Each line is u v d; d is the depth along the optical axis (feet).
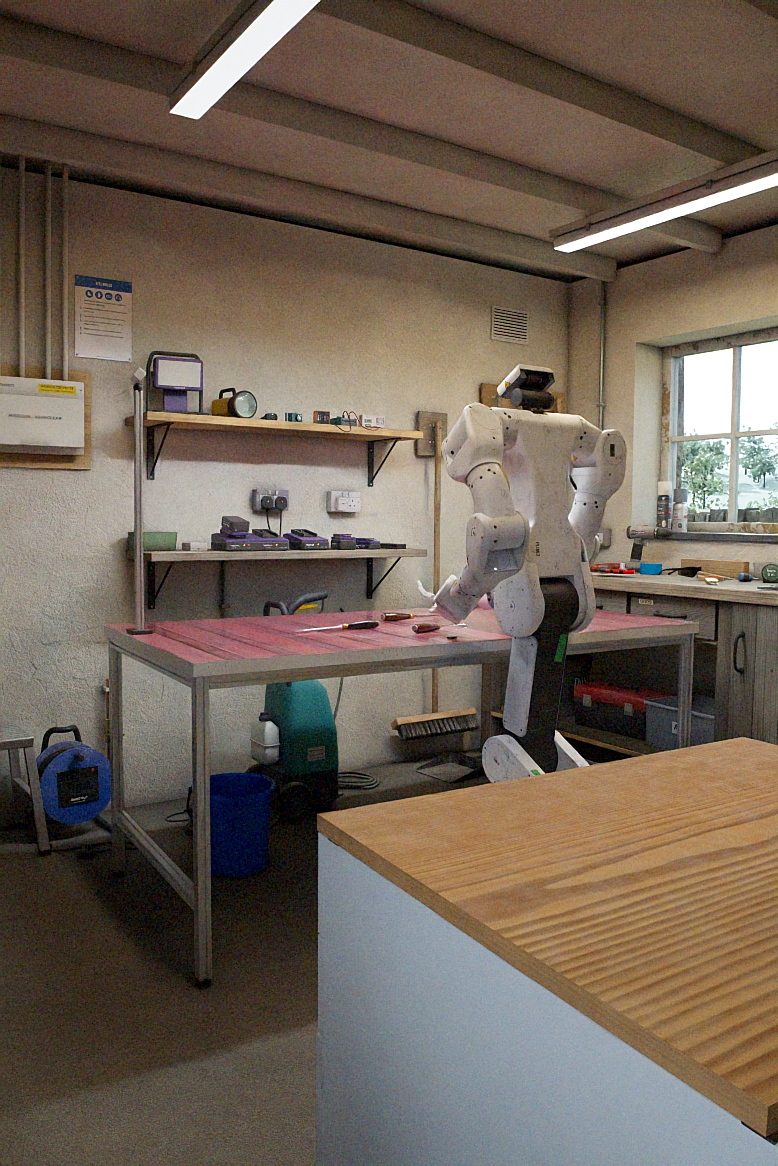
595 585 11.789
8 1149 5.020
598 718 12.687
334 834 3.275
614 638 8.984
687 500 13.365
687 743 9.745
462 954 2.576
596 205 10.990
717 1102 1.786
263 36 6.430
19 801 10.345
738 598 9.969
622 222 10.583
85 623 10.831
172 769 11.564
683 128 8.902
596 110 8.213
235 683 6.888
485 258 14.095
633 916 2.529
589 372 14.591
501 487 6.707
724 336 13.169
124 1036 6.220
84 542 10.765
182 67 8.000
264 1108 5.469
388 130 9.258
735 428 13.116
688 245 12.163
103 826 10.533
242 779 9.796
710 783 3.826
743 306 12.143
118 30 7.399
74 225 10.453
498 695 13.953
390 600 13.297
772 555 11.903
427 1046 2.753
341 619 9.635
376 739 13.311
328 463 12.571
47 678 10.617
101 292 10.670
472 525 6.699
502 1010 2.415
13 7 7.015
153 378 10.704
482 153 9.959
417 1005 2.799
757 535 12.032
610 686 12.891
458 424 7.001
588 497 7.817
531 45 7.616
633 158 10.027
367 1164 3.121
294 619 9.587
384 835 3.173
